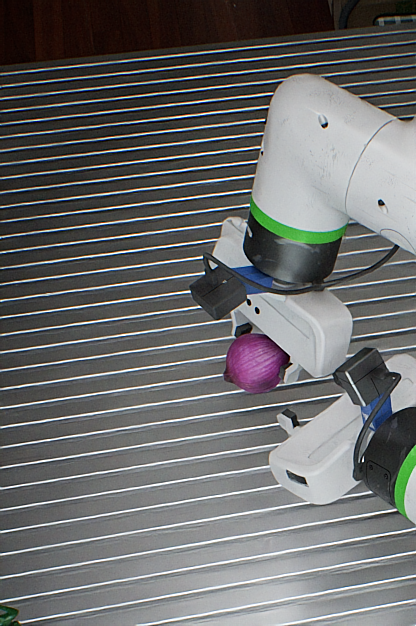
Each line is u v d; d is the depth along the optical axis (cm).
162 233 155.9
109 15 312.4
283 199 103.2
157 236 156.2
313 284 110.5
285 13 315.6
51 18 310.7
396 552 127.8
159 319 146.4
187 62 176.9
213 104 171.3
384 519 130.3
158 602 124.5
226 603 123.4
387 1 292.8
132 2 316.1
